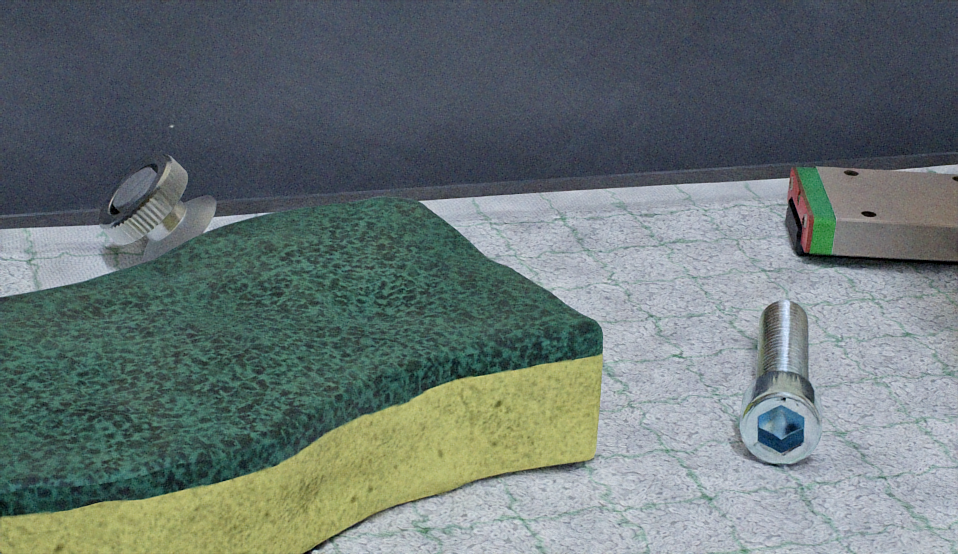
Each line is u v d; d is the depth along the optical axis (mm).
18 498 291
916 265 443
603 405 378
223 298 351
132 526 299
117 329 337
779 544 337
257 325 340
